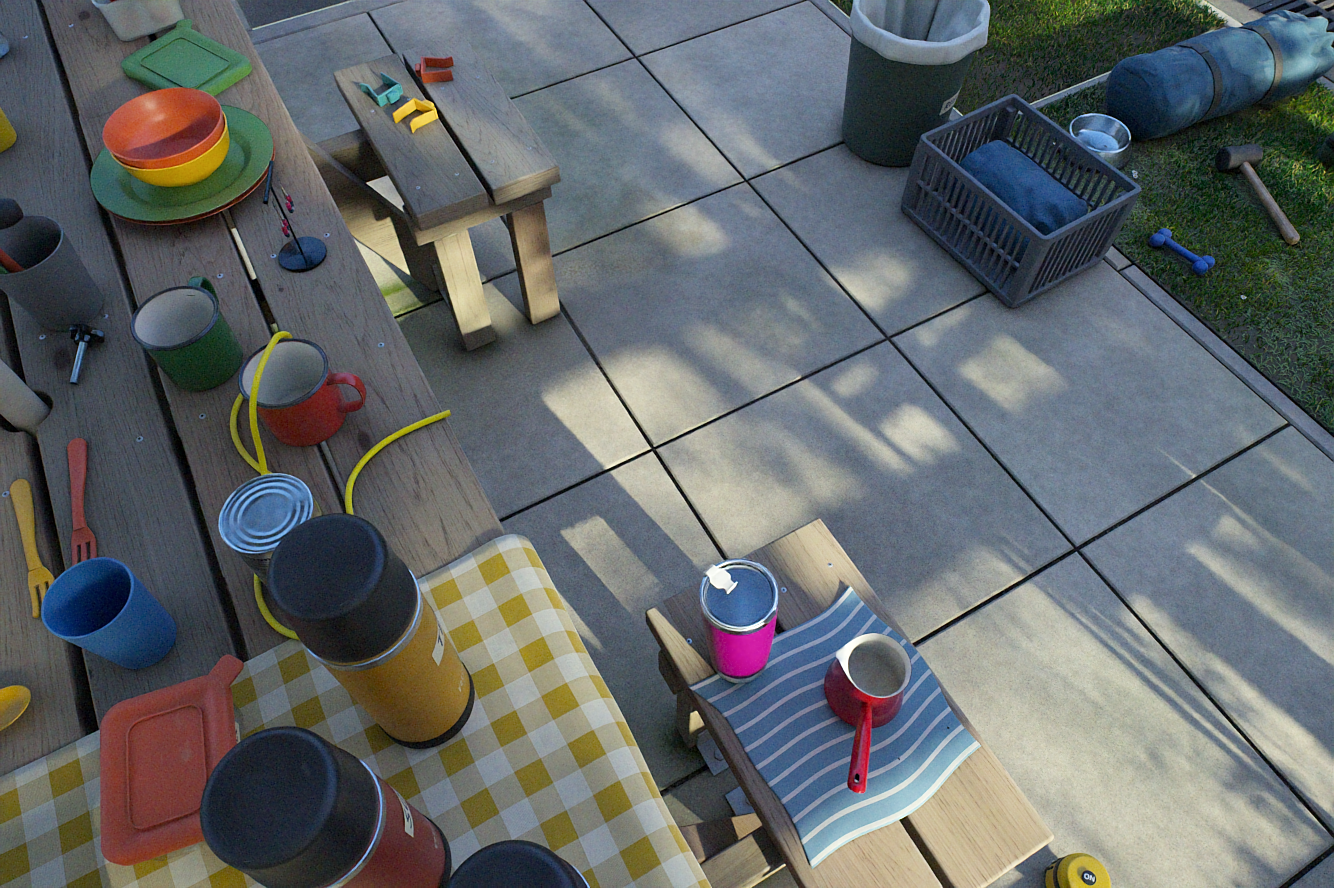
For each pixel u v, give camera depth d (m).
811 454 1.844
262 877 0.493
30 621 0.854
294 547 0.574
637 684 1.583
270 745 0.506
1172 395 1.926
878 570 1.702
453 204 1.607
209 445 0.963
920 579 1.692
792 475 1.817
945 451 1.848
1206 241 2.170
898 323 2.036
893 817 1.037
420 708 0.708
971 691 1.575
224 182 1.173
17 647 0.840
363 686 0.644
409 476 0.941
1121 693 1.573
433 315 2.050
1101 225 2.002
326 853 0.502
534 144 1.689
